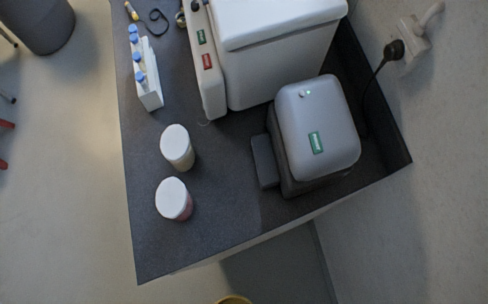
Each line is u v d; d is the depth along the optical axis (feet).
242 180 1.975
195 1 1.827
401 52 1.472
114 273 4.491
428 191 1.666
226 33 1.415
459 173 1.394
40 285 4.409
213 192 1.948
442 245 1.631
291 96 1.563
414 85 1.594
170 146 1.741
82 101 5.558
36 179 5.014
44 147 5.228
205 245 1.832
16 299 4.330
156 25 2.437
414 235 1.900
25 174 5.046
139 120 2.130
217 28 1.447
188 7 1.861
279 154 1.731
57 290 4.389
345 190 1.949
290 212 1.902
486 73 1.129
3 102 5.573
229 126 2.110
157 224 1.875
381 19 1.751
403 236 2.040
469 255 1.430
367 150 2.047
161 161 2.021
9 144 5.252
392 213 2.132
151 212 1.901
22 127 5.374
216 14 1.465
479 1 1.085
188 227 1.870
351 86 2.227
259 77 1.793
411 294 2.078
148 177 1.982
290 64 1.786
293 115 1.530
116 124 5.381
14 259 4.539
